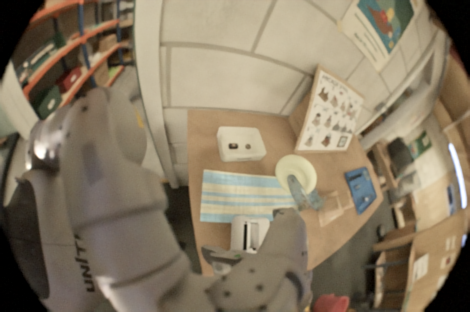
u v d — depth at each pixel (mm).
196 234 275
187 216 1055
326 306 631
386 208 2017
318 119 449
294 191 350
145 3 130
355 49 291
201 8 191
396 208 1891
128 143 81
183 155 730
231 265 108
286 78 419
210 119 459
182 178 1019
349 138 597
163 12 173
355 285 916
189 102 440
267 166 428
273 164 439
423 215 1054
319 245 331
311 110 418
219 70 360
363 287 883
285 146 499
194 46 278
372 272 1049
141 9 138
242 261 79
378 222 1681
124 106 77
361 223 422
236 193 353
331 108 444
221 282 53
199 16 208
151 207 57
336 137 544
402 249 727
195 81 375
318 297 829
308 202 325
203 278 64
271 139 494
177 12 185
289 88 462
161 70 309
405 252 641
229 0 183
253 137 466
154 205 59
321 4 176
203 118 453
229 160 383
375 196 554
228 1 186
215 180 355
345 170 558
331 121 479
